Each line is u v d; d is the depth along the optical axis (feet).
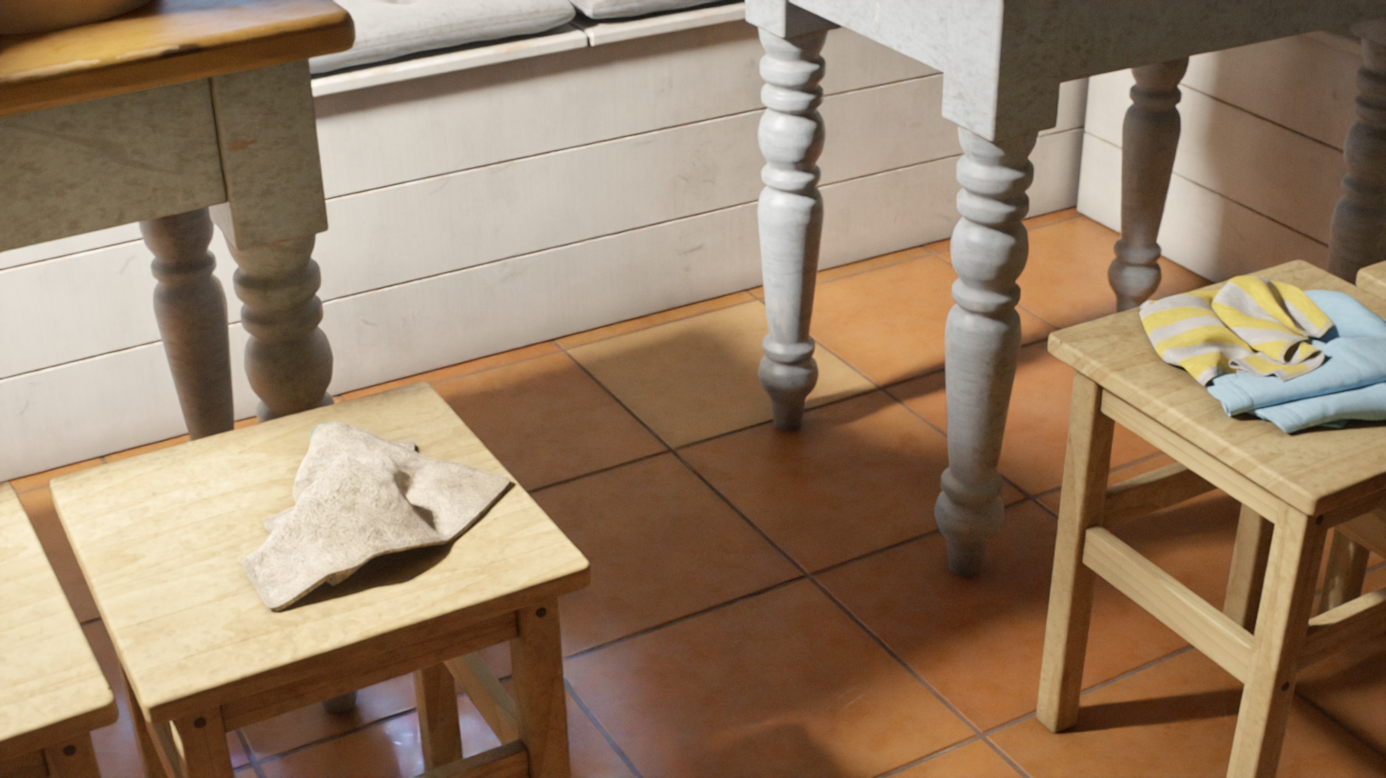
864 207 8.977
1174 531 6.868
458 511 4.300
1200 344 4.969
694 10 7.989
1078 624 5.591
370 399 4.838
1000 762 5.678
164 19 4.620
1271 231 8.413
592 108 7.912
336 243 7.555
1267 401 4.676
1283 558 4.599
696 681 6.067
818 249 7.168
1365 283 5.530
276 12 4.655
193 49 4.460
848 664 6.144
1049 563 6.683
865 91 8.655
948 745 5.756
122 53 4.383
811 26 6.619
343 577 4.049
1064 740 5.770
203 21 4.595
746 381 7.986
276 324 5.083
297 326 5.108
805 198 7.006
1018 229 5.888
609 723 5.870
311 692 3.981
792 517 6.984
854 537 6.854
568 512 7.026
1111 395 5.115
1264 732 4.850
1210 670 6.086
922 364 8.119
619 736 5.810
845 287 8.856
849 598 6.494
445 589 4.037
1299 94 8.024
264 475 4.486
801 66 6.715
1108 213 9.457
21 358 7.045
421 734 5.390
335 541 4.065
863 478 7.239
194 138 4.705
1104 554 5.340
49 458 7.298
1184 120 8.748
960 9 5.556
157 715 3.686
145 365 7.343
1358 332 4.923
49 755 3.721
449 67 7.414
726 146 8.377
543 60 7.679
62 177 4.557
